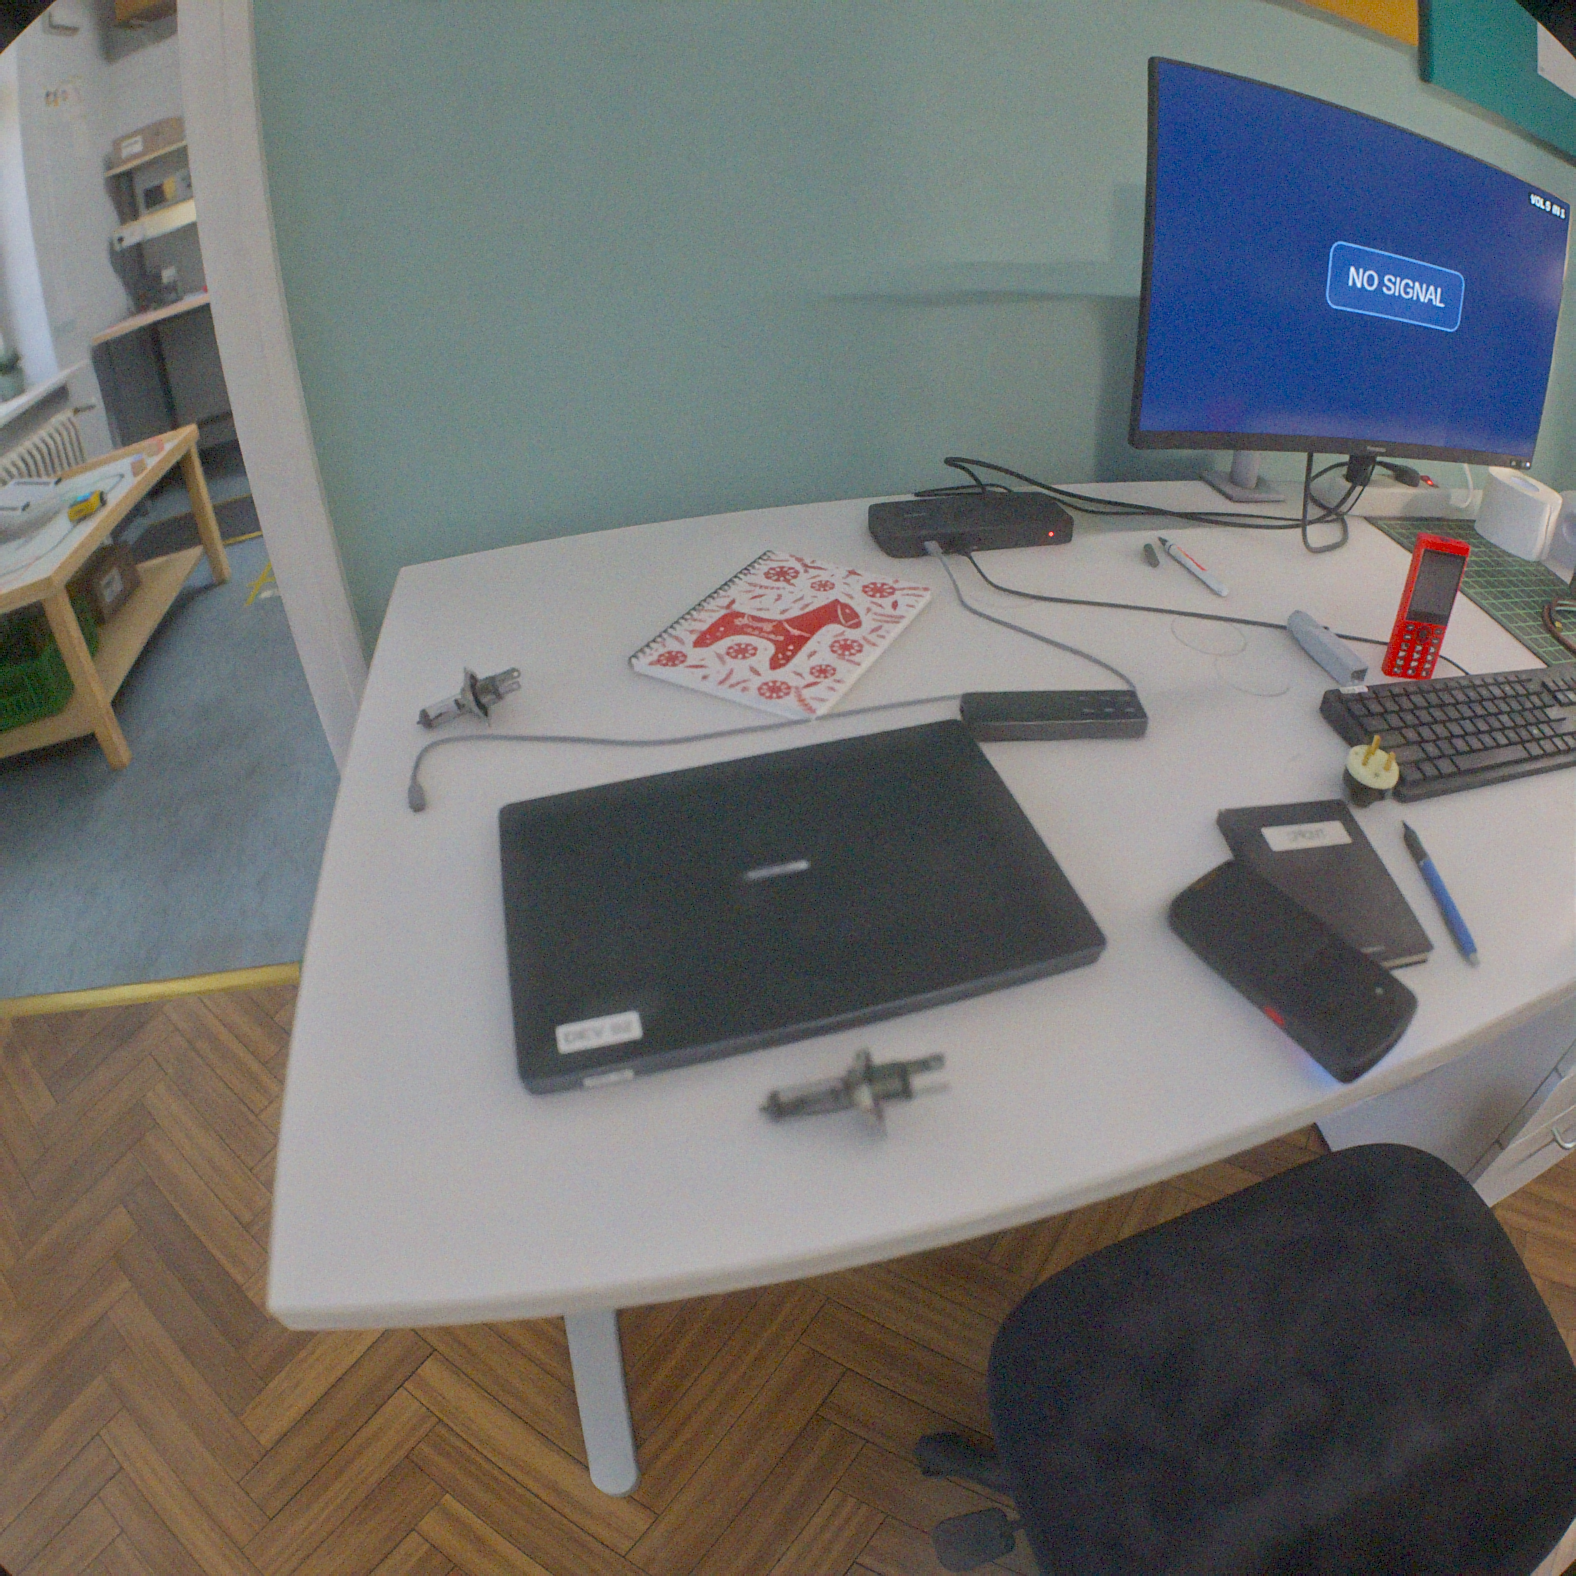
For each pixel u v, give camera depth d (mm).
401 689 783
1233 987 504
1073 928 528
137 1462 813
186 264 3297
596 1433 909
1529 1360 476
